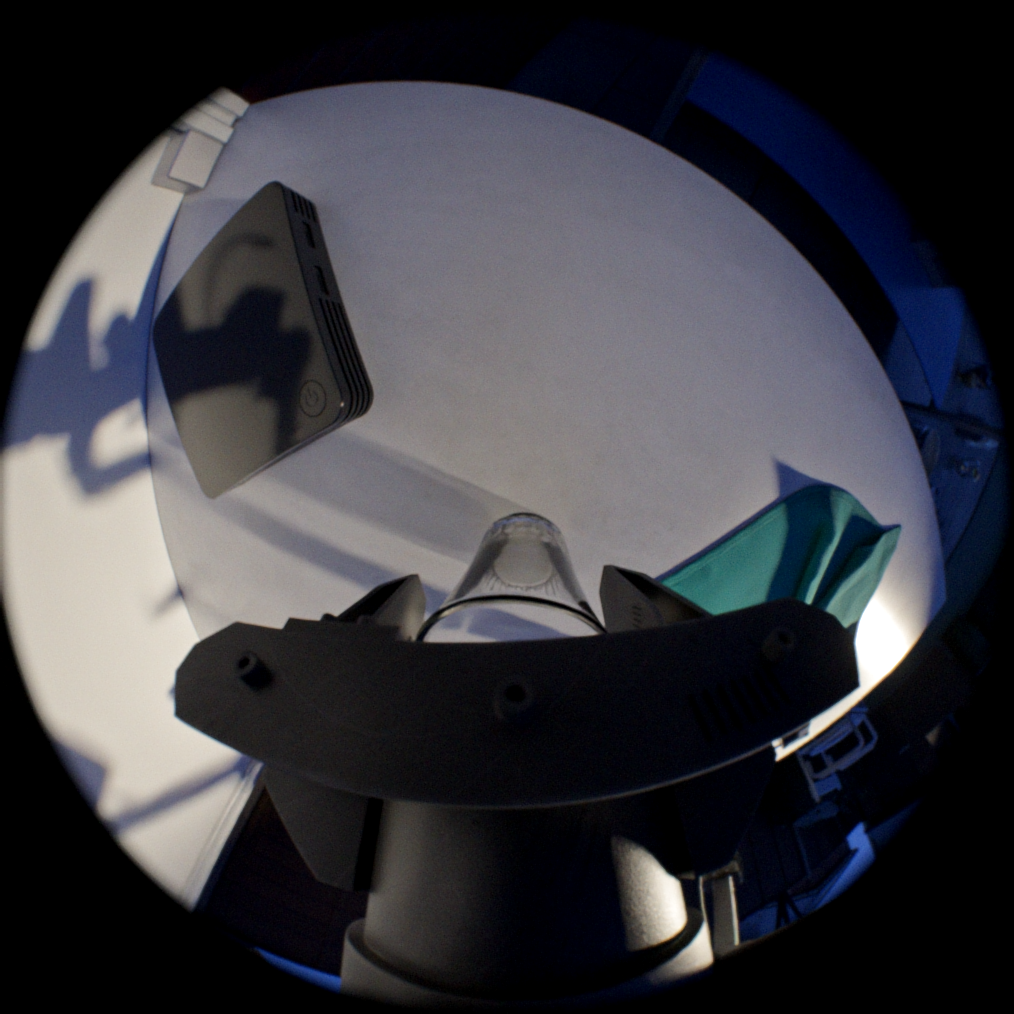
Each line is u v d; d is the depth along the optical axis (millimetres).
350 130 66
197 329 93
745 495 136
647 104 334
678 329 107
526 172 82
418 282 110
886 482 112
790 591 158
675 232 87
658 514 146
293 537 179
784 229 458
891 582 145
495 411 133
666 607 85
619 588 88
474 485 150
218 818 314
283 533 179
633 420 128
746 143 321
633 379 120
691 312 103
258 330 95
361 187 86
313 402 109
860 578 145
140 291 86
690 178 71
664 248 91
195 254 92
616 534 154
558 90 353
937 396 345
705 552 153
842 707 256
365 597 88
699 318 103
